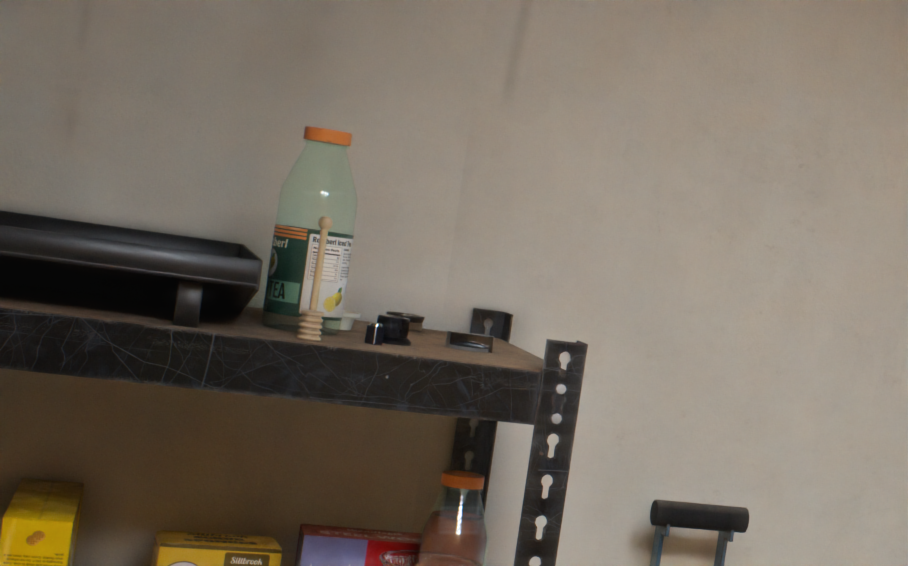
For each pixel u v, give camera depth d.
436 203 1.873
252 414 1.819
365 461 1.869
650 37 1.948
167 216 1.769
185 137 1.769
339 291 1.570
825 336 2.065
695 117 1.977
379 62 1.836
